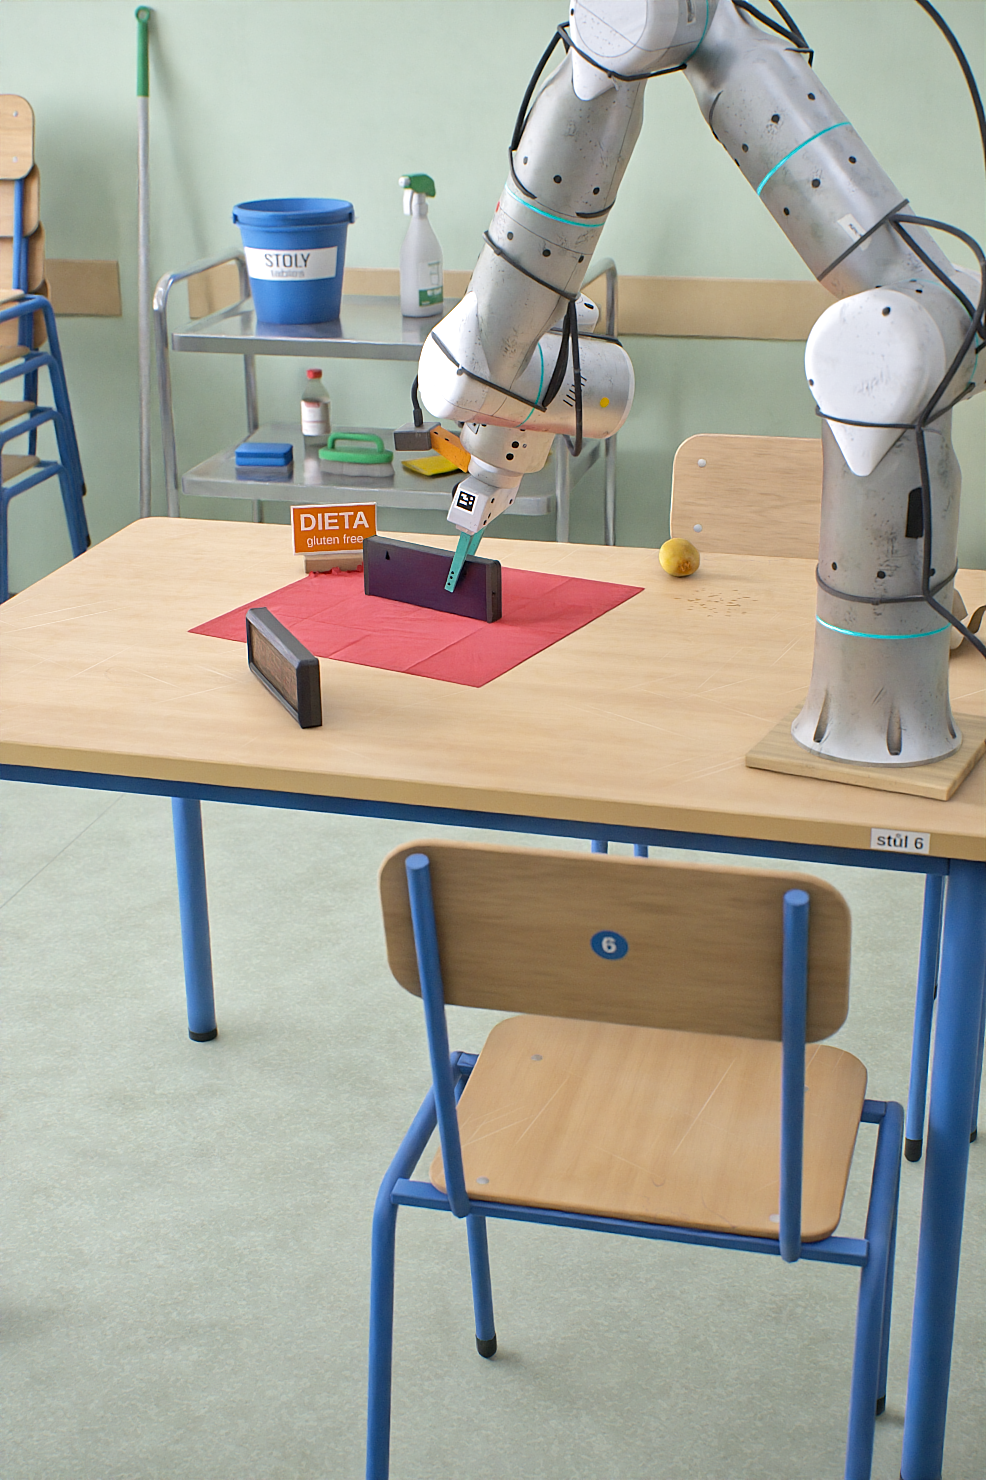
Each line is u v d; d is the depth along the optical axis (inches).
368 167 164.94
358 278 168.23
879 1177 72.12
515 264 77.35
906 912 130.89
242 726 79.86
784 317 160.59
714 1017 63.32
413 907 62.56
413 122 162.72
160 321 150.55
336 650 88.06
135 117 168.36
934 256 72.36
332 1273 96.34
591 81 73.30
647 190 160.00
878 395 69.25
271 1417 87.04
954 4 149.59
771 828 71.50
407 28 160.18
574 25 72.91
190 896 113.25
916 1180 102.93
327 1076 112.93
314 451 162.96
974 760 75.03
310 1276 96.14
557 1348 91.06
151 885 135.87
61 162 171.39
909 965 124.21
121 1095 111.33
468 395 79.61
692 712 80.73
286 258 152.68
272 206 158.64
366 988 122.29
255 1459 84.66
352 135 164.33
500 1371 89.65
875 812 71.42
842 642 73.58
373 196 165.70
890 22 151.13
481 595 90.95
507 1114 75.44
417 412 89.59
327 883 135.85
